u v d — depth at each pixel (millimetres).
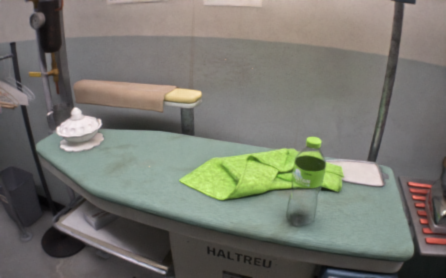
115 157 880
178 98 1001
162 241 947
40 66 1055
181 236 793
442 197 617
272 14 967
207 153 921
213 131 1223
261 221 641
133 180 772
